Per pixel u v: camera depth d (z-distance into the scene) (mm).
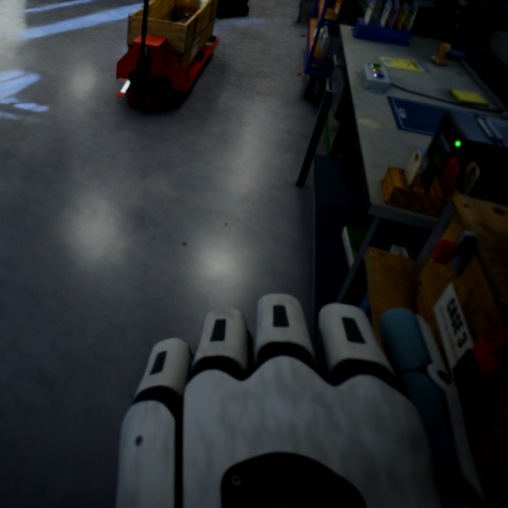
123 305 1638
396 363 142
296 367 117
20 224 1981
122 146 2610
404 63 1540
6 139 2600
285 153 2653
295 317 150
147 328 1560
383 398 106
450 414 122
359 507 88
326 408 107
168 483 100
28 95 3130
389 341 149
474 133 848
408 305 676
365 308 810
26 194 2168
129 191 2238
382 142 1040
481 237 559
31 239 1904
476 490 106
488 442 443
